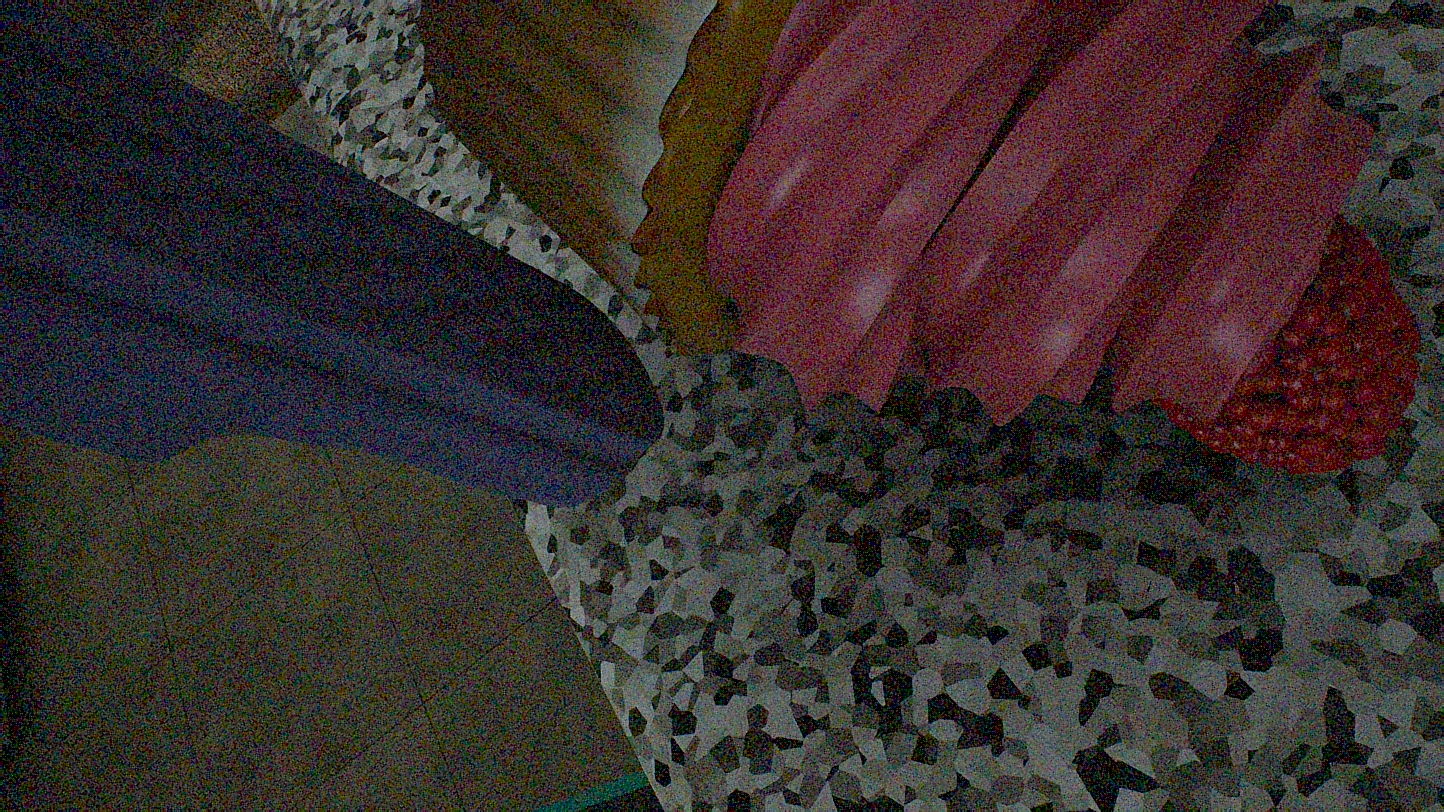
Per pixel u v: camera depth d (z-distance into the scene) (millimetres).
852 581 105
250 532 1431
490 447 74
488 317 73
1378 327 77
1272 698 87
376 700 1238
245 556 1416
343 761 1221
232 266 54
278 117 1812
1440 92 103
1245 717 87
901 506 107
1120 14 63
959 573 101
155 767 1326
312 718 1263
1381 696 84
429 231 74
